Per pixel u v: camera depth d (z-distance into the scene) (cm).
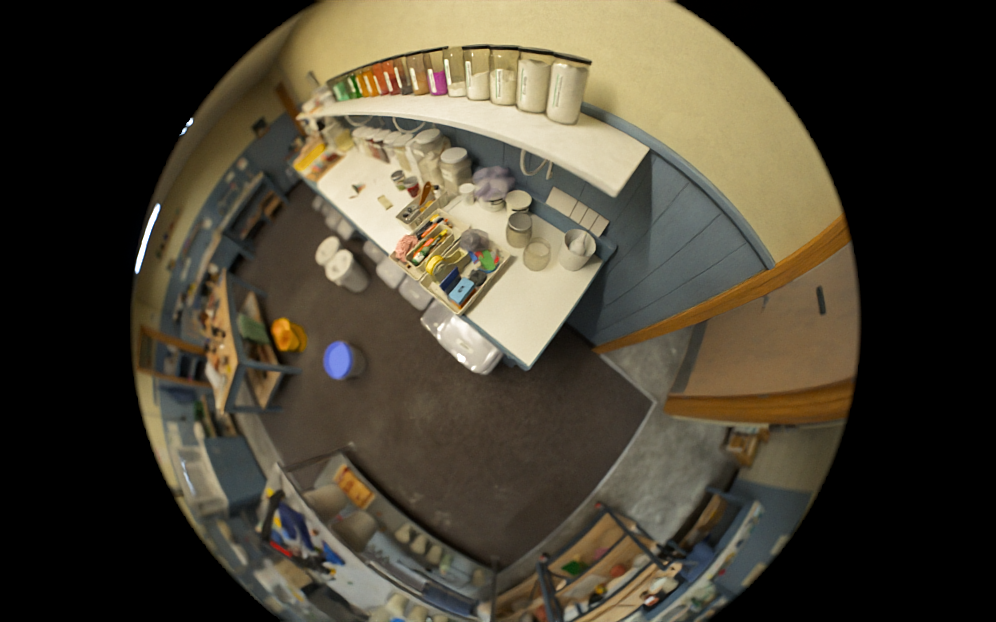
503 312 76.9
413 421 159.2
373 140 89.7
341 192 99.1
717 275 46.9
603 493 138.2
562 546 124.0
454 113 37.9
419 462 150.0
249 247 208.5
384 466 147.9
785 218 14.4
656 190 45.4
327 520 84.2
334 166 109.8
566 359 170.6
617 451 148.4
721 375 103.0
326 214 194.2
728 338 112.4
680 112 21.6
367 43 30.0
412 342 176.2
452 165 80.3
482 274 75.7
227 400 80.9
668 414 150.3
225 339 90.5
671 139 29.8
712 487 121.5
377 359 172.6
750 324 90.6
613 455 147.7
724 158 21.6
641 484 137.1
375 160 106.0
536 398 163.2
